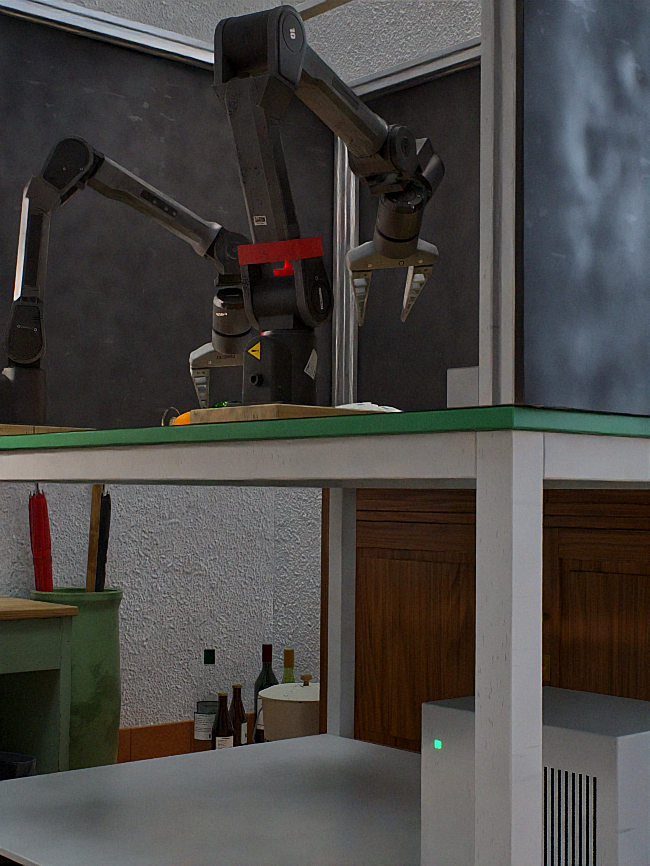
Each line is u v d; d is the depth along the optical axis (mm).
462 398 1146
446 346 2640
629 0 1204
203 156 2639
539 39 1114
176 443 1492
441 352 2654
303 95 1523
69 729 3050
